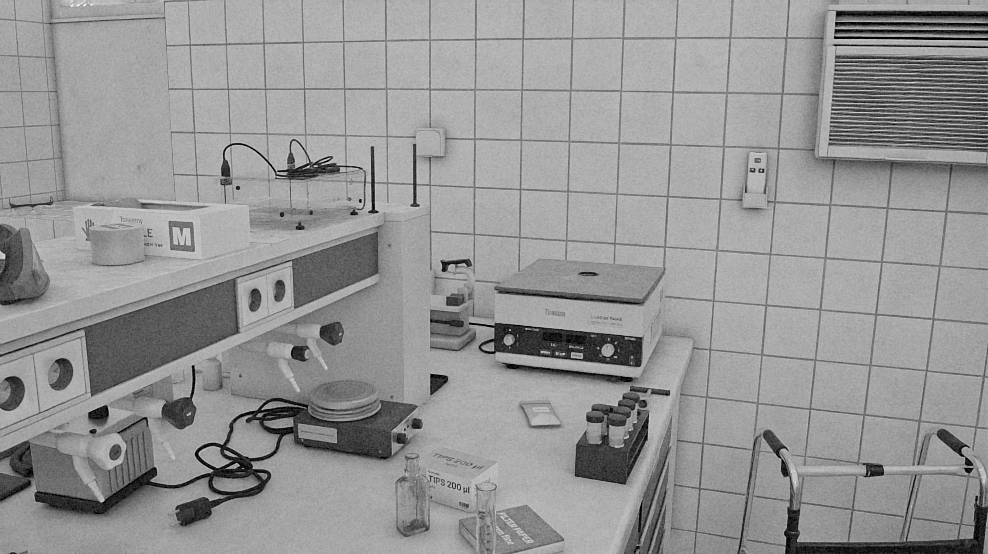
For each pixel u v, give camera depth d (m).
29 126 3.579
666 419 1.886
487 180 2.597
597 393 1.999
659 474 2.089
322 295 1.548
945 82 2.053
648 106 2.397
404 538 1.326
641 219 2.468
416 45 2.584
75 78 3.655
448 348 2.325
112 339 1.046
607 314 2.037
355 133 2.710
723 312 2.444
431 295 2.445
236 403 1.901
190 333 1.193
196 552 1.270
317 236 1.484
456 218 2.655
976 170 2.155
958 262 2.213
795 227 2.332
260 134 2.826
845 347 2.351
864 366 2.345
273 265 1.431
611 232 2.504
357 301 1.796
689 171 2.396
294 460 1.606
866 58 2.133
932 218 2.213
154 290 1.092
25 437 0.920
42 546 1.271
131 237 1.163
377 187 2.722
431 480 1.442
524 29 2.467
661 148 2.408
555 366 2.109
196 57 2.846
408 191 2.690
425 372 1.909
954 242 2.206
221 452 1.622
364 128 2.696
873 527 2.424
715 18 2.291
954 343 2.255
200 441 1.686
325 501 1.444
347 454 1.638
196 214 1.195
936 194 2.198
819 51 2.222
